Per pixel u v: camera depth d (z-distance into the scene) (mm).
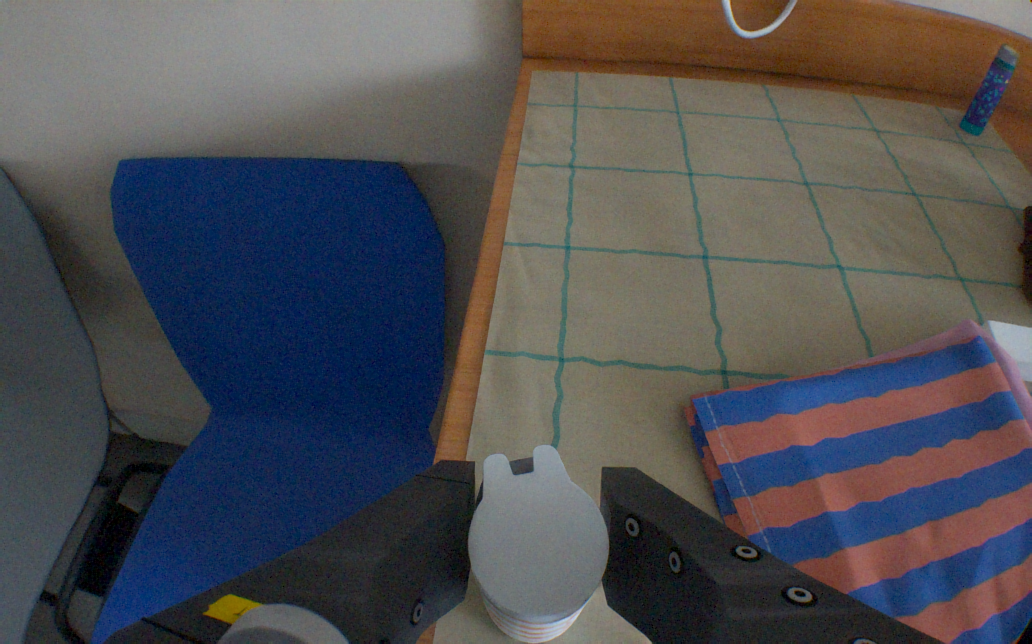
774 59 355
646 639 148
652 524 101
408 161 487
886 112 331
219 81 440
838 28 330
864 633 65
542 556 108
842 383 187
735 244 251
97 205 583
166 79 442
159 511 627
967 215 263
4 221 560
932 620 137
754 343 214
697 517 103
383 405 654
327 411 672
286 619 51
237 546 605
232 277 567
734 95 342
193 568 586
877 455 172
